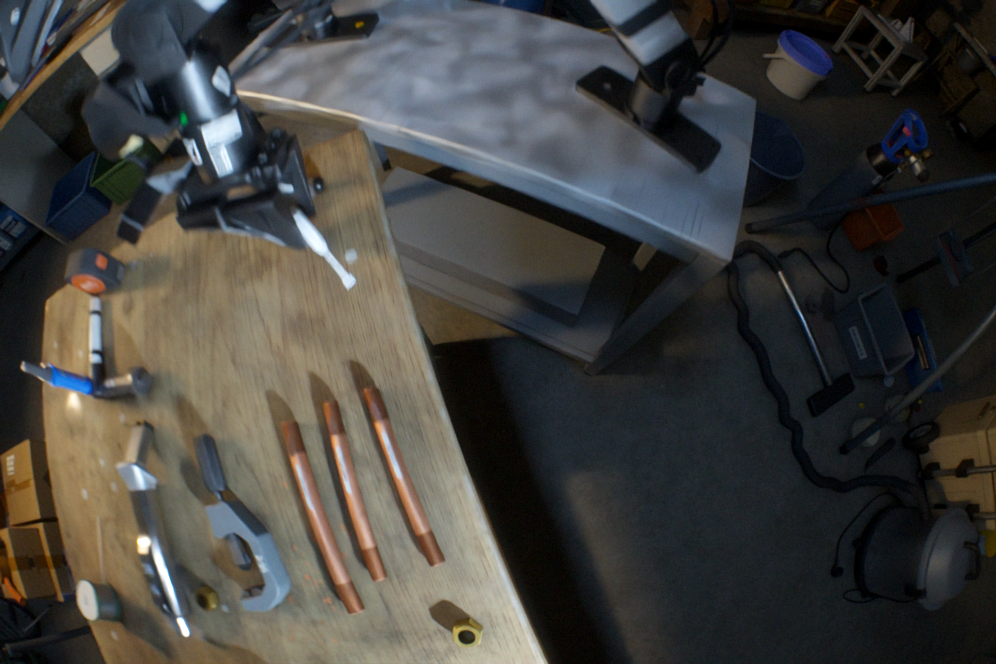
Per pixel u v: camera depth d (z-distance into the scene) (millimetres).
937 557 635
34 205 986
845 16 1570
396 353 362
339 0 560
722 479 1091
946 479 909
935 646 806
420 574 308
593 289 1085
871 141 1564
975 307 1314
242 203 281
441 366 1167
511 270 984
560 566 1018
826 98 1627
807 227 1355
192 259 384
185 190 260
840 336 1220
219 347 357
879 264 1295
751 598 979
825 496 1069
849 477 1086
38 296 1180
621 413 1143
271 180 336
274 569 284
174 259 384
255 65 239
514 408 1140
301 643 279
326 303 373
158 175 261
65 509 283
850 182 1098
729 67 1613
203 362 352
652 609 979
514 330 1077
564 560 1023
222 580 291
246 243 390
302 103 476
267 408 343
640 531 1049
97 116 168
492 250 997
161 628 261
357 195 408
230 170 267
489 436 1117
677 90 375
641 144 463
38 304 1168
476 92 480
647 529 1050
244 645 271
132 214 239
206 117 223
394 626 293
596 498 1075
